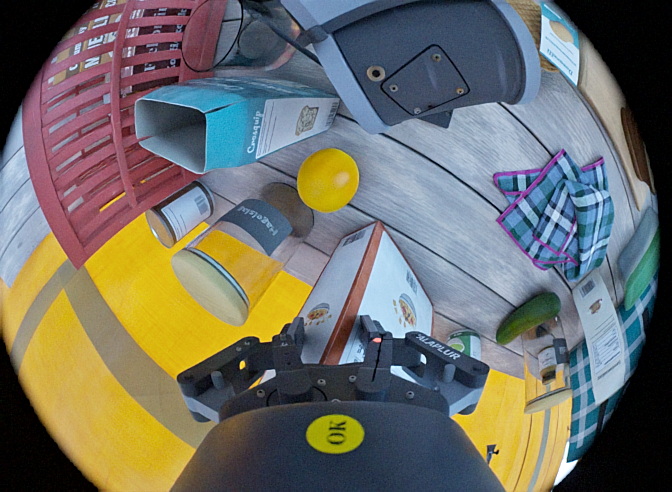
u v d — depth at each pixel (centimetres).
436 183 20.2
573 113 6.6
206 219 37.2
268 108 9.5
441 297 29.5
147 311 29.2
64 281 19.5
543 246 16.1
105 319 22.5
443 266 26.1
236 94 7.8
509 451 20.4
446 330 33.6
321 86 18.2
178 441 15.9
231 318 18.9
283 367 7.4
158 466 10.2
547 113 9.2
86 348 16.7
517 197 16.1
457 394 5.7
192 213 31.5
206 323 32.8
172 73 14.3
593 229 9.2
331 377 7.5
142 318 27.9
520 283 21.7
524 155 13.5
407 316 22.4
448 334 34.1
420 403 5.2
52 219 7.3
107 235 16.2
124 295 28.4
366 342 12.5
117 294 27.6
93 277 26.2
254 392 6.3
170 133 11.8
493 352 32.7
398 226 25.3
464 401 5.4
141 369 20.7
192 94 7.4
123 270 31.2
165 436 15.4
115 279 29.1
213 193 34.8
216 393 6.5
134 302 28.8
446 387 6.4
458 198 20.0
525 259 19.5
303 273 38.3
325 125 18.7
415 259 27.3
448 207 21.1
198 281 16.4
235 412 5.0
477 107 13.5
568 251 13.5
